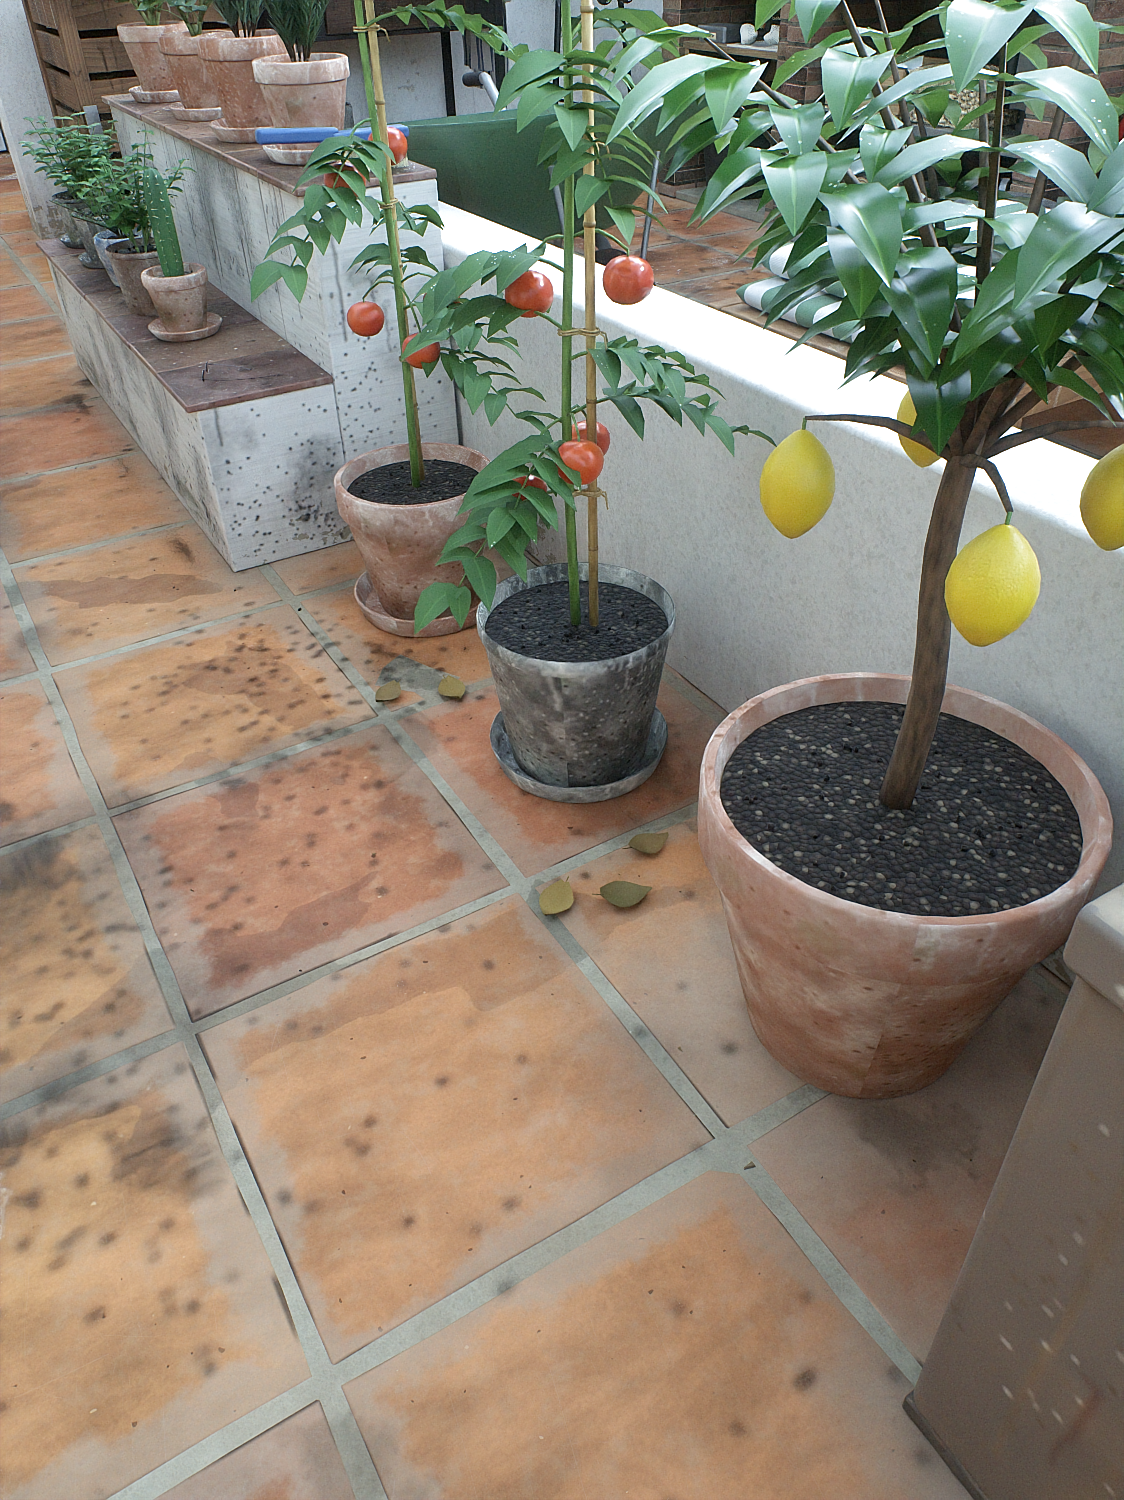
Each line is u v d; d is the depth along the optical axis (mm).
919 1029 975
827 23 3524
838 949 894
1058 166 572
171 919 1322
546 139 1024
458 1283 963
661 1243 989
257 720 1643
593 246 1146
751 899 937
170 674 1749
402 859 1395
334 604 1916
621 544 1727
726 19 4185
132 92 2558
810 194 537
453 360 1568
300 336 2001
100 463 2436
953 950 865
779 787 1023
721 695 1619
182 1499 837
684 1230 998
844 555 1285
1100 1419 657
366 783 1519
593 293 1174
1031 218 621
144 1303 956
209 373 1937
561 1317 939
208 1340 930
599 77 987
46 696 1710
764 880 910
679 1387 892
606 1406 882
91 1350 926
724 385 1374
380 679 1726
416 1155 1063
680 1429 868
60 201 2630
